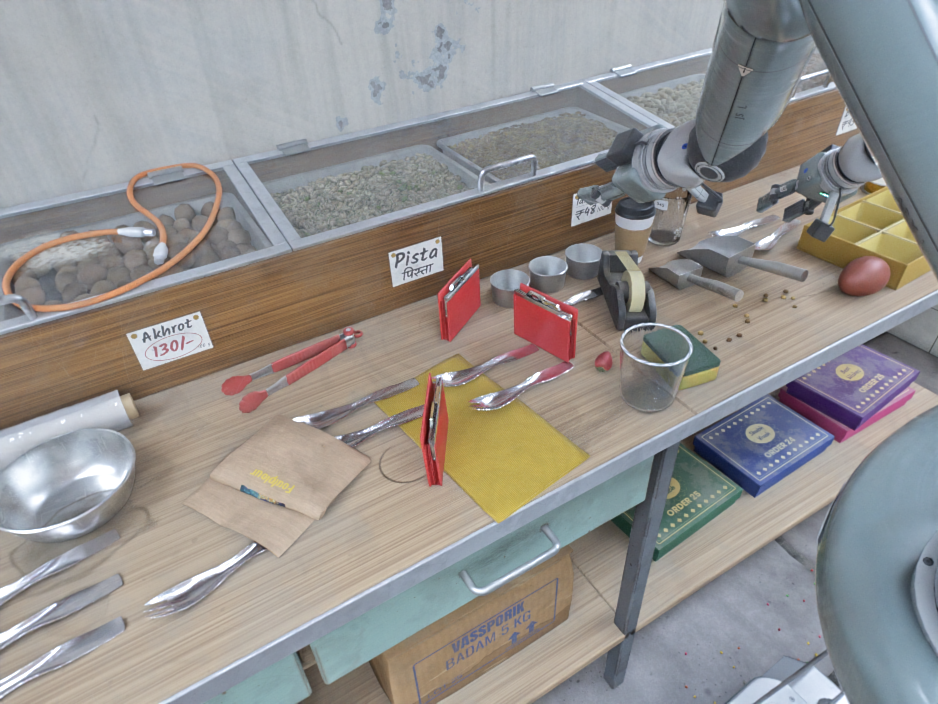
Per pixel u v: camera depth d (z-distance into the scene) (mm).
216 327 875
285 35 1034
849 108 345
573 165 1056
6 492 712
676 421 806
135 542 694
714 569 1286
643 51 1428
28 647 609
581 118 1294
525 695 1110
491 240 1049
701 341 931
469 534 687
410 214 940
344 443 779
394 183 1086
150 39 946
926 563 446
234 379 864
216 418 840
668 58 1399
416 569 658
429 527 694
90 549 687
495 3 1189
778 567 1536
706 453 1490
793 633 1411
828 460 1496
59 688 578
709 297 1018
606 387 860
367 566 659
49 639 614
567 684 1339
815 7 338
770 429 1511
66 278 873
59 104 932
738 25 437
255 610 627
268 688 677
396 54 1142
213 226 978
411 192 1057
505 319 991
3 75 885
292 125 1113
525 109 1279
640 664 1367
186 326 851
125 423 839
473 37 1201
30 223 942
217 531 701
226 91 1032
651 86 1412
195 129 1038
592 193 804
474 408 807
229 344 899
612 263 1032
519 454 767
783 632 1414
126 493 711
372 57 1123
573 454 764
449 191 1068
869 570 472
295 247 872
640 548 1023
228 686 596
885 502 520
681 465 1434
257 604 631
